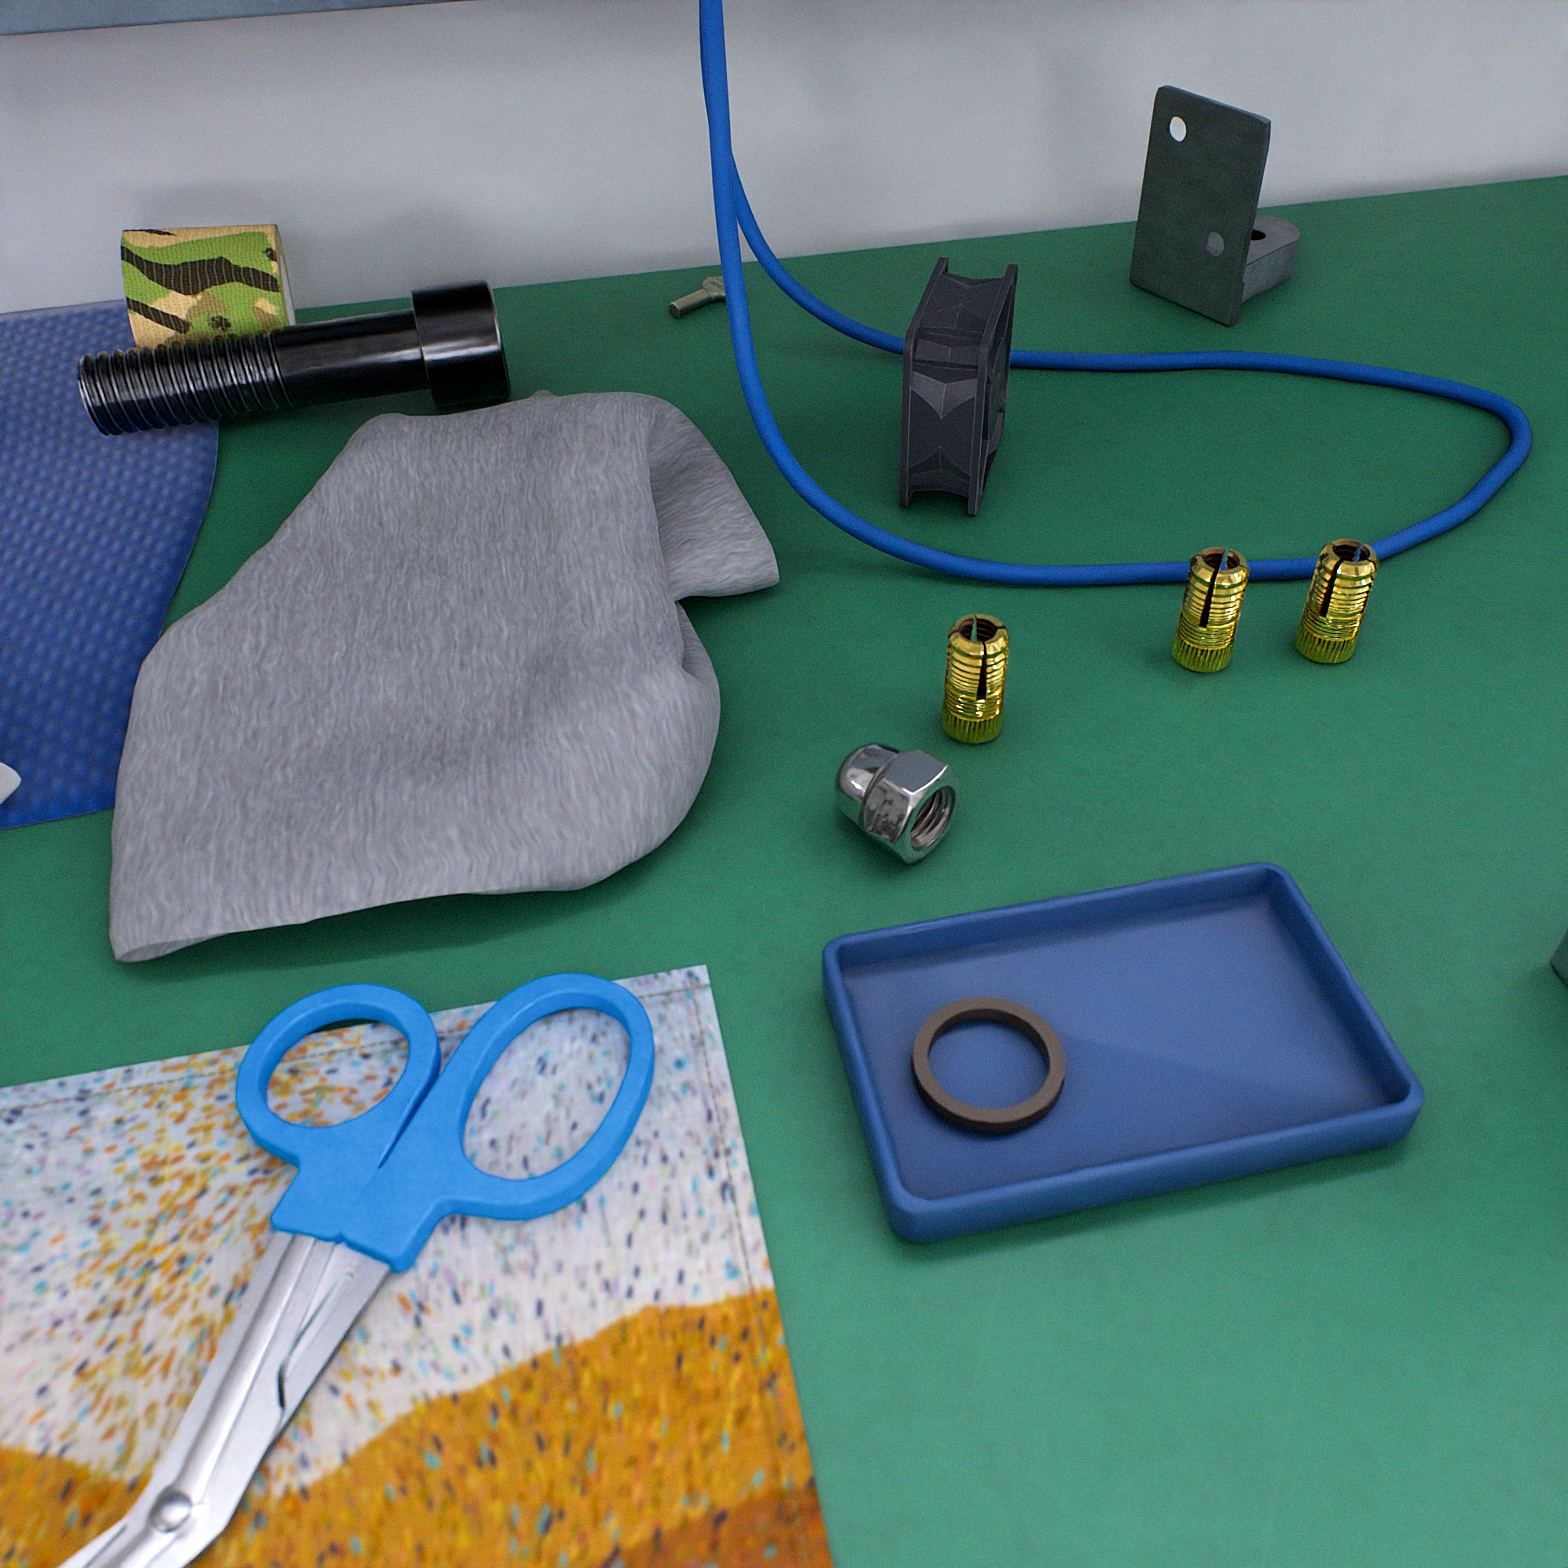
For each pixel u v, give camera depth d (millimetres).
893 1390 263
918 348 436
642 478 418
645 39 559
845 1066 310
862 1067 297
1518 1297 275
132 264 491
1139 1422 258
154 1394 263
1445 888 349
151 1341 270
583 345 552
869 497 475
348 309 575
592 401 437
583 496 407
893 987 326
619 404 432
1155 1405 261
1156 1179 284
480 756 355
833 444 499
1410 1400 261
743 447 498
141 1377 265
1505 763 381
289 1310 268
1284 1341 269
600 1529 246
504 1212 284
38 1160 298
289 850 341
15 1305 275
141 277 491
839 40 575
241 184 563
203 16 483
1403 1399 261
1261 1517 247
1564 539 453
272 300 502
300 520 432
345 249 587
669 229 611
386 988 321
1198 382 527
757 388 423
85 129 538
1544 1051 315
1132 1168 280
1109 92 612
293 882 334
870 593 437
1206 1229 285
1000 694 379
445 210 586
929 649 417
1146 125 625
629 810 347
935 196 626
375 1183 286
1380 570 443
